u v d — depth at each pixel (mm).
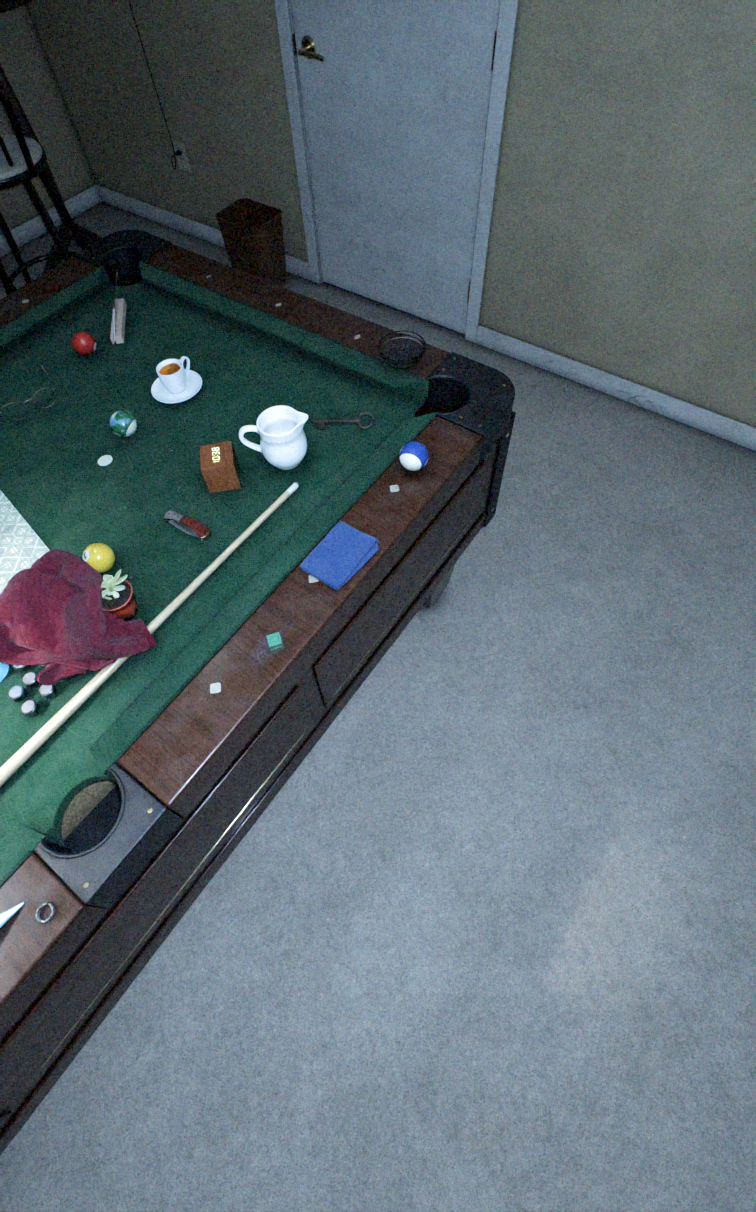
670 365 2193
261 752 1054
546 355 2464
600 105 1765
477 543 2047
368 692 1770
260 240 2682
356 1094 1272
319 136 2390
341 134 2326
